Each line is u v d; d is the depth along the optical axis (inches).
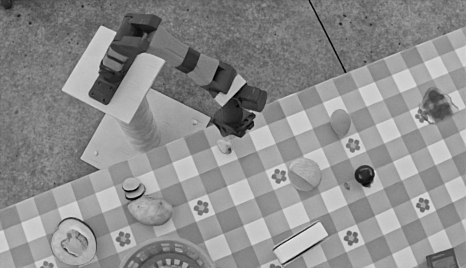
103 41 74.01
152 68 73.12
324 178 70.84
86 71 72.96
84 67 73.09
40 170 100.73
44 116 103.22
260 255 68.45
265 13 108.63
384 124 72.63
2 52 106.33
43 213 69.39
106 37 74.15
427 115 72.99
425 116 72.95
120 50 58.26
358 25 108.26
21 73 105.28
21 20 108.02
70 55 106.22
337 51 106.86
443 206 70.04
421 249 68.70
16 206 69.55
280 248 63.82
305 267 68.12
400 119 72.81
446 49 75.35
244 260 68.28
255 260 68.30
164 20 108.09
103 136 101.89
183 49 57.77
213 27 107.80
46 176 100.47
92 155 101.01
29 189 99.85
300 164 70.62
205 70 58.85
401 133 72.35
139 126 86.85
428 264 67.71
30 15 108.28
